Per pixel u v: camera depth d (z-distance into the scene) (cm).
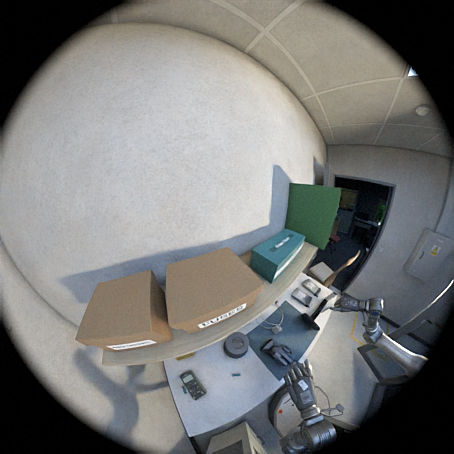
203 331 16.0
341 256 178.0
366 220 177.4
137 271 23.2
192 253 31.6
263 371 20.0
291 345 30.3
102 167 11.5
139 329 8.0
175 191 23.6
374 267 48.0
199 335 14.9
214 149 24.6
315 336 29.0
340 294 94.8
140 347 8.4
